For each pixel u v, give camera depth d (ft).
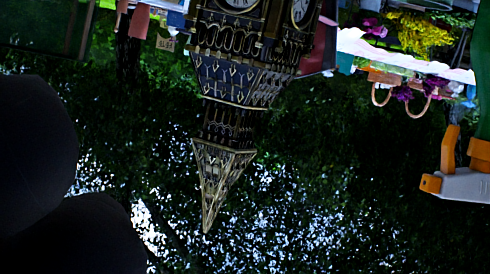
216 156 0.724
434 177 2.510
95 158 30.370
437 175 2.551
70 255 0.209
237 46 0.697
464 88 27.131
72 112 30.182
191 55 0.717
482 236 39.737
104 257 0.211
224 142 0.719
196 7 0.702
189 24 0.709
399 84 25.524
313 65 10.656
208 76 0.717
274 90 0.736
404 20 22.144
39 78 0.201
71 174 0.188
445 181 2.511
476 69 2.522
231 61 0.696
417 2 12.903
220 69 0.707
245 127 0.732
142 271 0.222
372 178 36.497
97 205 0.224
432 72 24.343
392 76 25.154
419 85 25.446
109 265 0.212
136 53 41.076
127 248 0.217
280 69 0.709
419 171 39.104
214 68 0.708
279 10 0.672
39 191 0.179
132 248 0.219
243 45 0.693
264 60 0.684
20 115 0.177
